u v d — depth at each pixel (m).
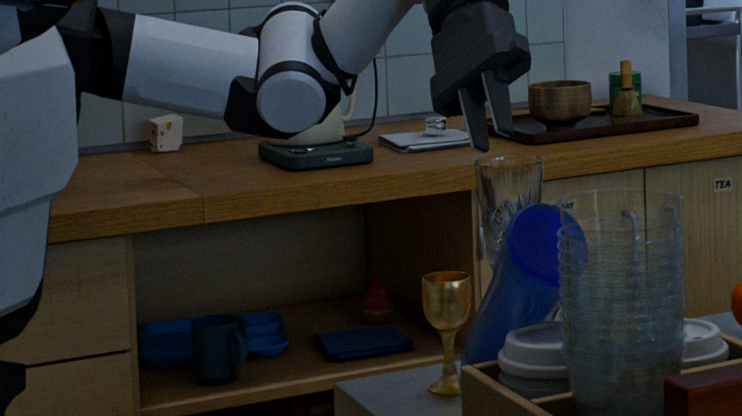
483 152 1.655
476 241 2.858
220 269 3.231
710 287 3.076
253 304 3.264
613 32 3.628
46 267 2.528
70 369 2.550
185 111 1.843
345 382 1.576
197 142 3.212
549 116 3.084
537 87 3.095
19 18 1.313
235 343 2.768
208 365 2.745
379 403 1.506
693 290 3.059
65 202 2.609
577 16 3.586
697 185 3.055
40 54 1.622
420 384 1.560
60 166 1.651
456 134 3.087
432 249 3.030
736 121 3.197
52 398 2.539
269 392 2.727
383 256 3.271
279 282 3.287
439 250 2.999
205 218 2.618
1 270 1.572
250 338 2.956
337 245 3.339
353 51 1.824
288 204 2.679
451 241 2.944
